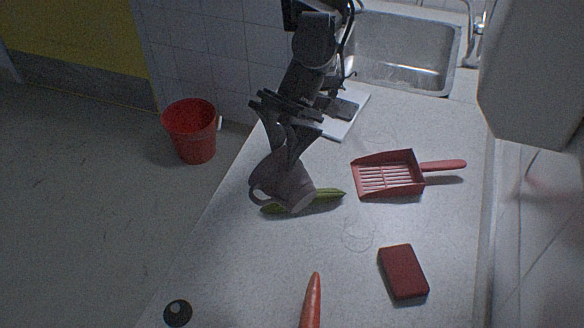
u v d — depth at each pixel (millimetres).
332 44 561
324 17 557
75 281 1861
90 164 2316
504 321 661
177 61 2209
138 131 2486
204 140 2190
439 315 822
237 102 2274
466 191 1023
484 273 809
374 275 879
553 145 578
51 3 2225
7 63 2685
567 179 556
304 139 686
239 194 1020
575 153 551
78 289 1836
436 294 851
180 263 898
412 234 944
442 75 1635
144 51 2229
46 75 2661
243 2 1845
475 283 859
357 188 1027
